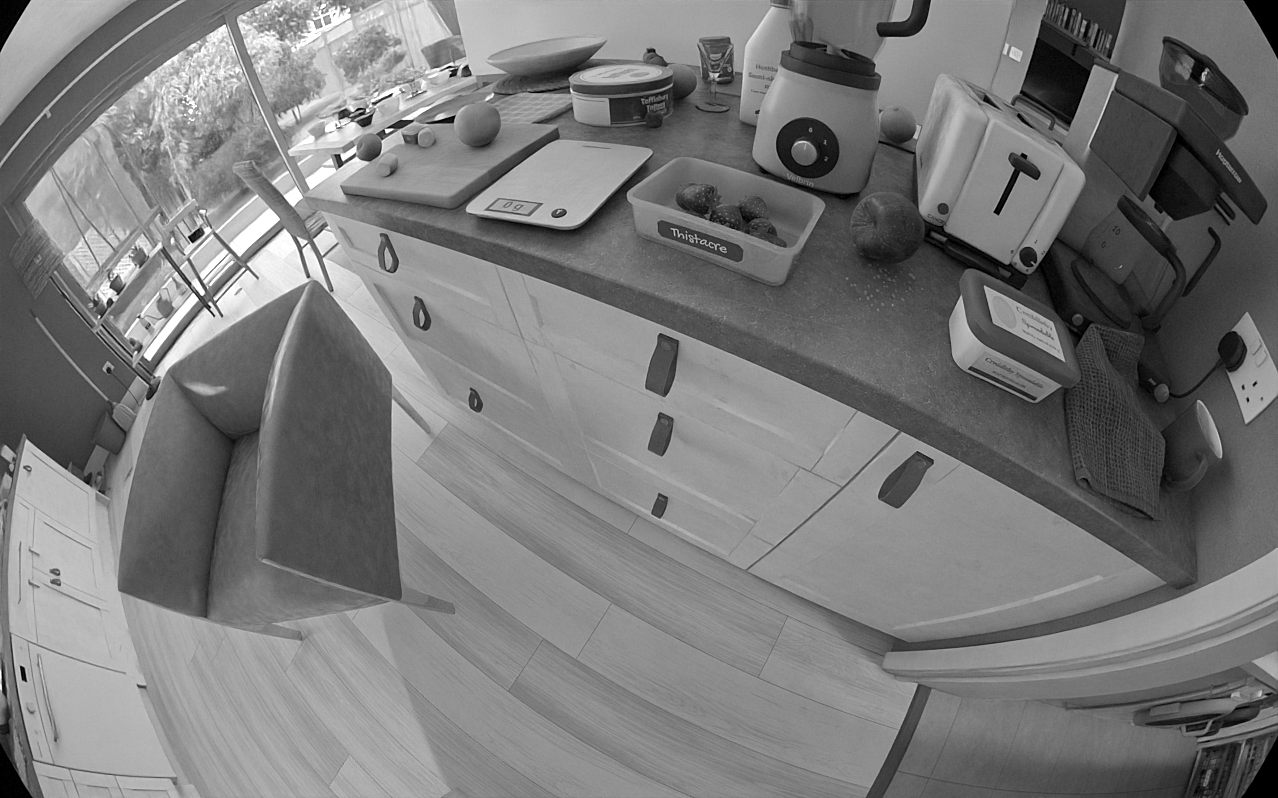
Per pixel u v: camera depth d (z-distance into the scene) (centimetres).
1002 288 27.6
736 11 76.1
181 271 168.1
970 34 47.5
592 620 100.9
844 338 32.3
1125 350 25.7
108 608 63.1
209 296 179.7
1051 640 35.3
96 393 117.1
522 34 109.2
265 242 242.6
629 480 86.9
